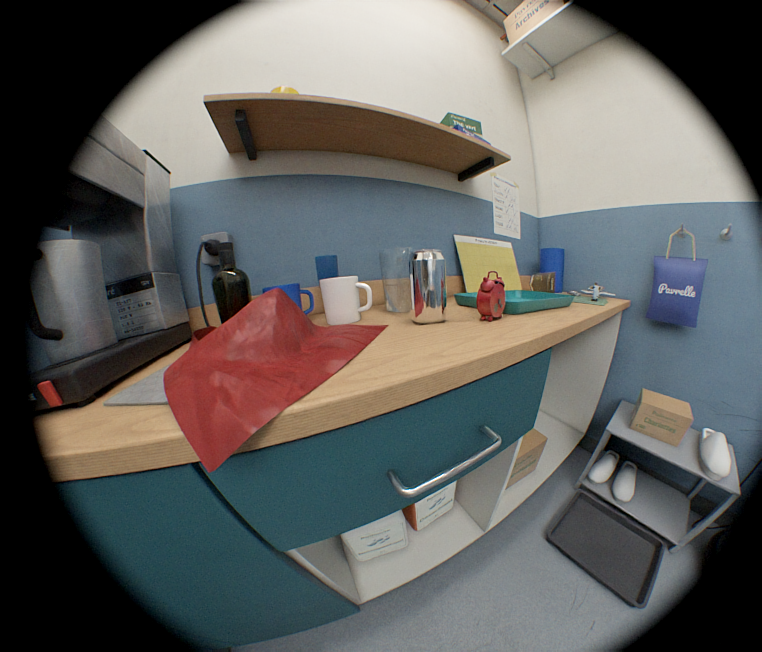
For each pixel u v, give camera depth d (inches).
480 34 18.45
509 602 14.19
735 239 9.20
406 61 16.85
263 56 10.11
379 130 15.53
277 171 16.47
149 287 9.59
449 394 8.37
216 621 5.32
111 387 5.71
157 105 7.31
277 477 5.75
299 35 10.32
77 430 2.61
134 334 9.54
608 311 17.47
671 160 12.80
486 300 13.11
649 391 21.63
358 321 16.41
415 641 11.32
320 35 11.24
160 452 3.50
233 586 5.61
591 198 26.13
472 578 18.17
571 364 37.10
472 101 23.15
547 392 43.33
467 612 14.03
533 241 37.74
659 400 19.15
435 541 21.24
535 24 11.85
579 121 21.42
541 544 20.54
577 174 26.50
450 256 29.21
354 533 16.41
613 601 9.69
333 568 12.29
